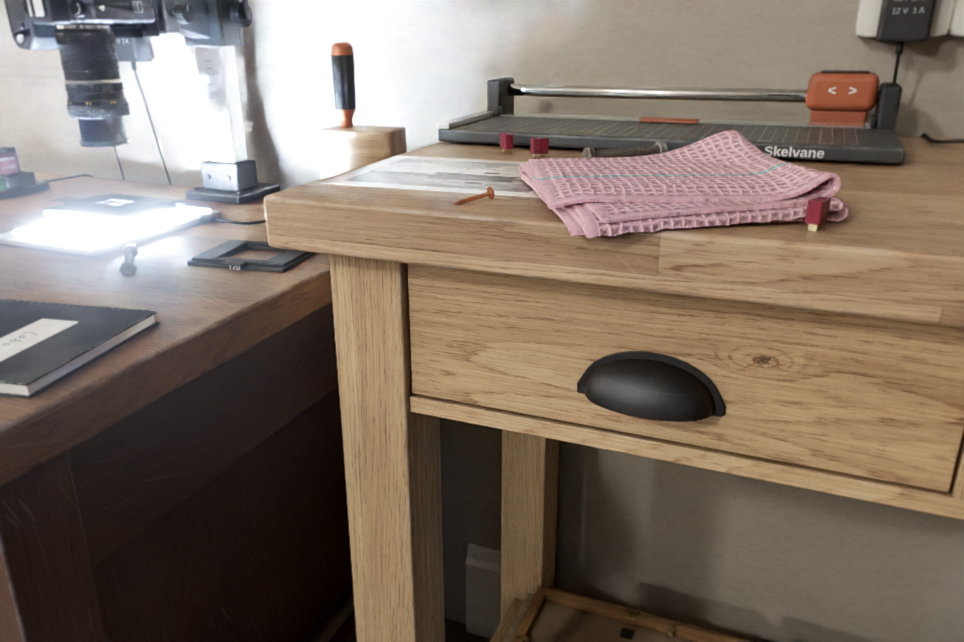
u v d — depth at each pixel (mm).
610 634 1058
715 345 531
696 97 861
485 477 1262
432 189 599
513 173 661
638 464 1147
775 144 701
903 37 792
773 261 458
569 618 1087
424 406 640
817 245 447
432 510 721
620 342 556
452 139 817
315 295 811
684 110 962
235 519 893
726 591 1161
